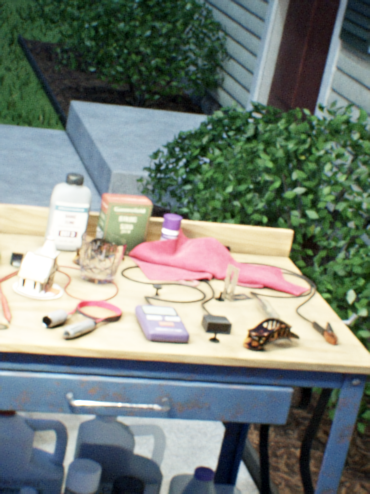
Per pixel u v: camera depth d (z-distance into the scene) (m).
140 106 7.530
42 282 2.296
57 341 2.145
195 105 7.951
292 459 3.673
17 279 2.385
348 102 5.680
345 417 2.313
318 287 3.780
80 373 2.176
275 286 2.549
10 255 2.501
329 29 6.113
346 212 4.219
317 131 4.330
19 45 9.024
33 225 2.626
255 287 2.546
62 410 2.181
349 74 5.676
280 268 2.688
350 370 2.264
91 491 2.569
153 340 2.206
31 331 2.167
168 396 2.213
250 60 7.054
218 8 7.786
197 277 2.530
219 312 2.393
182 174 5.203
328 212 5.780
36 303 2.289
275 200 4.310
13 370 2.152
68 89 7.792
